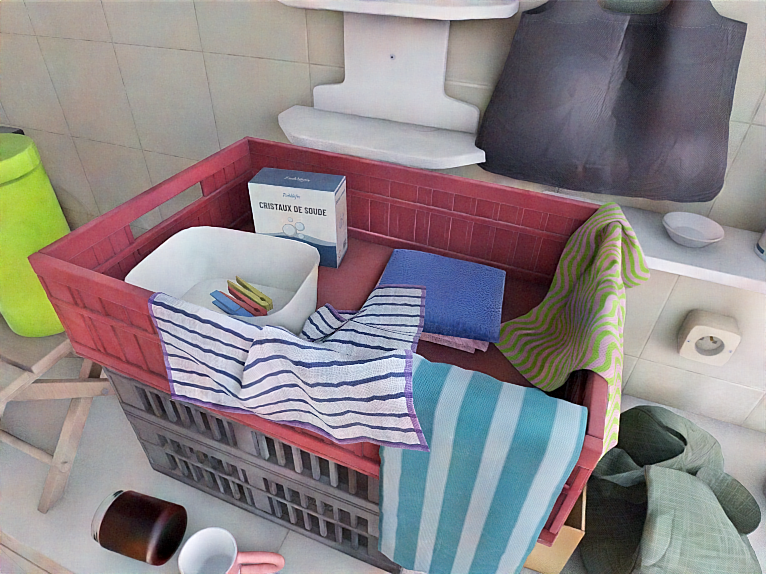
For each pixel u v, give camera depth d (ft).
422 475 1.184
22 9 2.847
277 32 2.353
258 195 1.936
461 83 2.174
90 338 1.560
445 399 1.015
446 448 1.095
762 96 1.780
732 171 1.965
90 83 2.988
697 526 1.711
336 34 2.253
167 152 3.083
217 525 2.163
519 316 1.861
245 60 2.504
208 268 1.966
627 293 2.462
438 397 1.021
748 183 1.967
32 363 1.726
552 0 1.845
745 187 1.980
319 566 2.036
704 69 1.608
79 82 3.018
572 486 1.020
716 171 1.794
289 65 2.431
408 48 2.133
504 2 1.822
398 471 1.234
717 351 2.332
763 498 2.309
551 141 1.883
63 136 3.366
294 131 2.219
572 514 1.973
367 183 2.082
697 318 2.316
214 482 2.280
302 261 1.835
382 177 2.024
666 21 1.582
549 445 0.949
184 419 1.886
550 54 1.737
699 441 2.076
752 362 2.416
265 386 1.206
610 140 1.842
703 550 1.680
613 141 1.839
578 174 1.921
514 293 1.974
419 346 1.718
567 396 1.485
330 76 2.385
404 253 1.945
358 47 2.212
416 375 1.051
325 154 2.072
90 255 1.596
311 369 1.105
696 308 2.367
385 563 1.962
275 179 1.939
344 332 1.516
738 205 2.030
